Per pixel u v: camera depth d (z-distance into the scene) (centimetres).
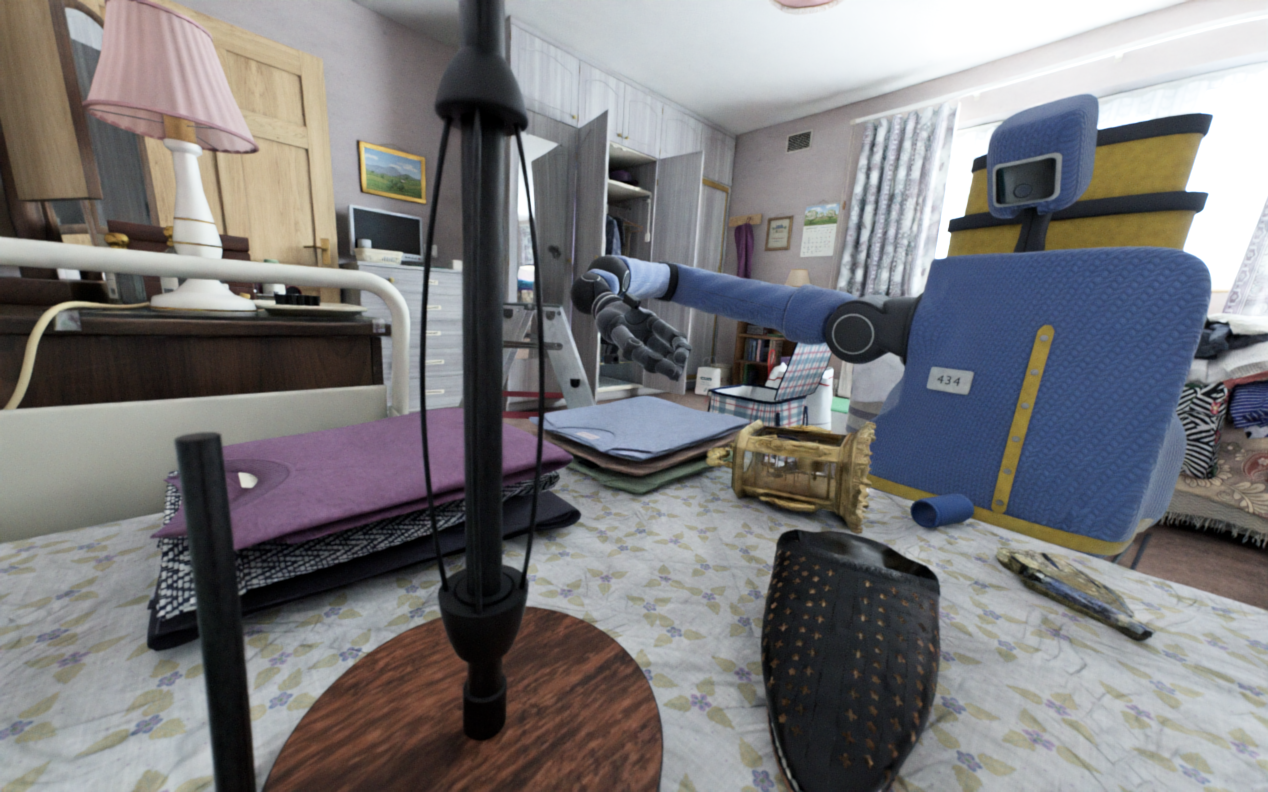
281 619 31.0
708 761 22.5
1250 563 163.9
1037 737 25.3
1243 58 231.2
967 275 80.0
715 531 46.2
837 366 380.3
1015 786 22.6
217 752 15.1
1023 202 72.9
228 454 41.1
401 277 267.0
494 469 19.0
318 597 33.3
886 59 293.9
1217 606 39.3
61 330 50.0
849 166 358.9
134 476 47.6
